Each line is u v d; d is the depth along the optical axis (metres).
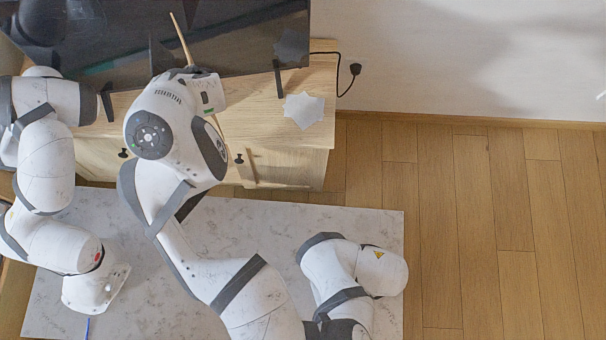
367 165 2.065
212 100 0.779
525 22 1.447
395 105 2.011
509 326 1.866
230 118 1.446
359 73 1.693
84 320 1.365
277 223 1.464
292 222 1.466
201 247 1.436
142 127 0.642
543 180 2.059
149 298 1.387
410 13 1.429
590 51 1.577
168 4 1.089
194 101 0.760
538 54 1.606
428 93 1.898
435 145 2.101
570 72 1.705
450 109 2.024
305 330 0.735
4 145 1.249
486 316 1.876
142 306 1.380
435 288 1.906
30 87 0.991
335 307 0.925
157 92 0.685
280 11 1.175
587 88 1.807
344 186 2.033
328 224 1.466
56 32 1.121
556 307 1.892
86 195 1.481
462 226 1.988
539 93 1.859
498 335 1.855
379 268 1.042
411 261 1.938
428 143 2.103
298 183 1.873
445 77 1.774
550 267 1.941
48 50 1.180
